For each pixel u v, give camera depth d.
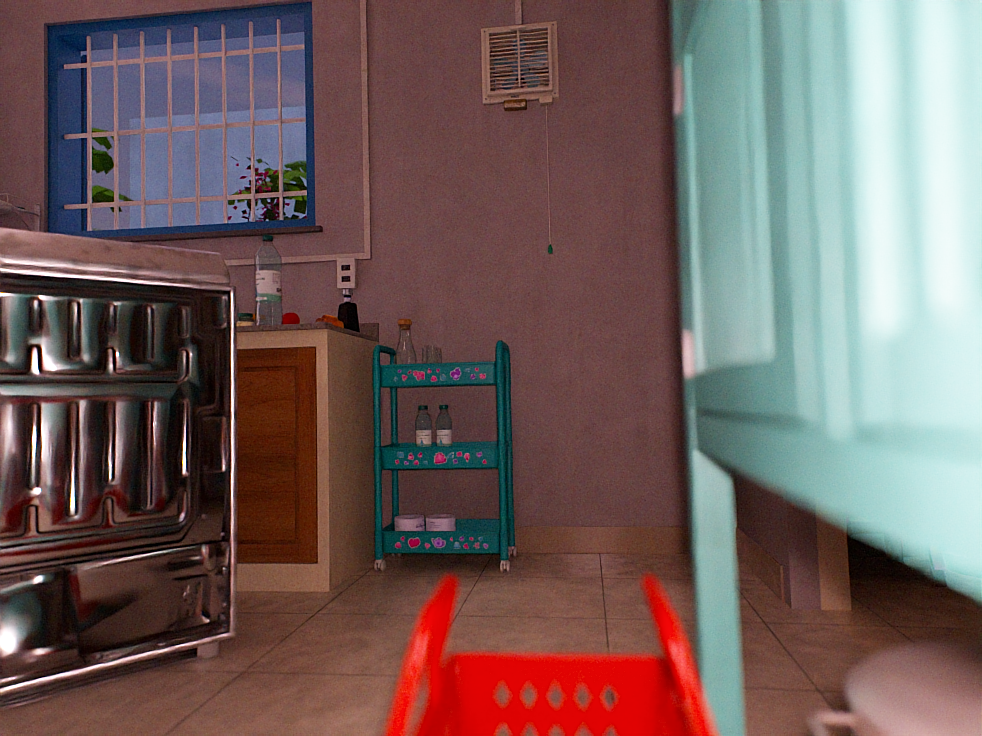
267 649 1.626
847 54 0.289
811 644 1.579
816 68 0.326
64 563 1.422
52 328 1.419
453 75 2.699
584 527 2.531
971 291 0.211
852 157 0.286
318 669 1.495
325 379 2.139
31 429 1.393
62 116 2.973
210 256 1.667
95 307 1.469
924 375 0.232
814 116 0.330
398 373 2.349
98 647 1.444
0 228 1.421
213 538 1.607
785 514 1.861
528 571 2.285
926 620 1.734
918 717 0.507
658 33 2.598
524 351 2.604
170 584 1.542
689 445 0.752
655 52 2.596
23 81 2.953
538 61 2.673
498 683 0.750
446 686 0.696
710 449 0.636
